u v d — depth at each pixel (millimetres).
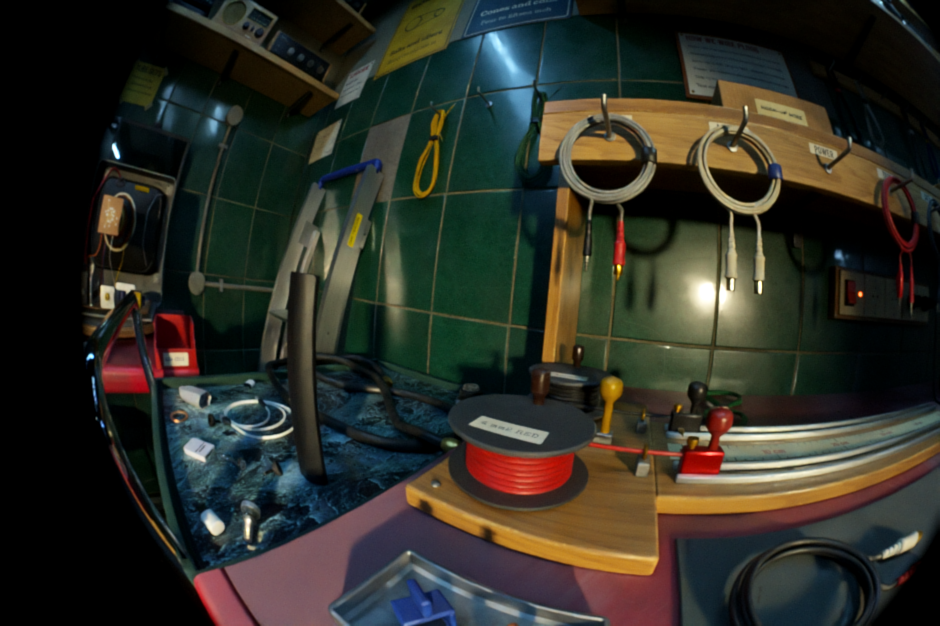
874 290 328
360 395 454
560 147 303
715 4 431
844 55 322
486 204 637
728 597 69
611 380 245
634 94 552
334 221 820
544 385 217
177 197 384
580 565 113
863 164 198
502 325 608
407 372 643
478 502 148
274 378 349
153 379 116
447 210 668
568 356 505
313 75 684
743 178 395
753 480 155
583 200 530
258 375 352
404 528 124
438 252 667
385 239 728
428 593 70
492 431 162
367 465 260
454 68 714
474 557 115
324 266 821
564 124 329
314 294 206
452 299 646
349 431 302
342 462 248
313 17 636
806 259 424
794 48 415
